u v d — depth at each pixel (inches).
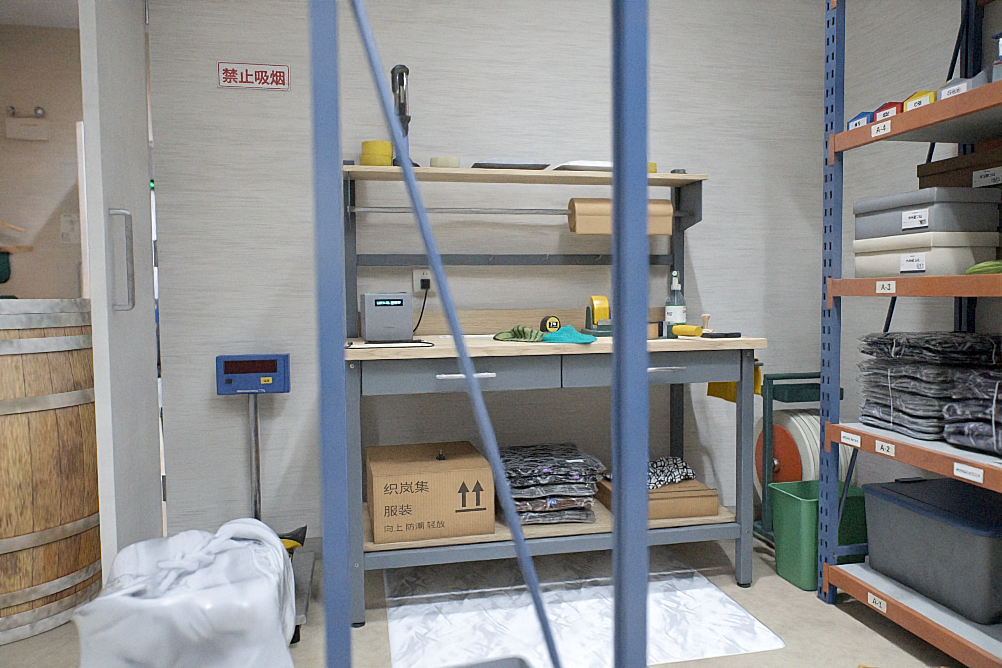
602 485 97.98
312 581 94.68
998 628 69.57
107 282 75.73
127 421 81.93
